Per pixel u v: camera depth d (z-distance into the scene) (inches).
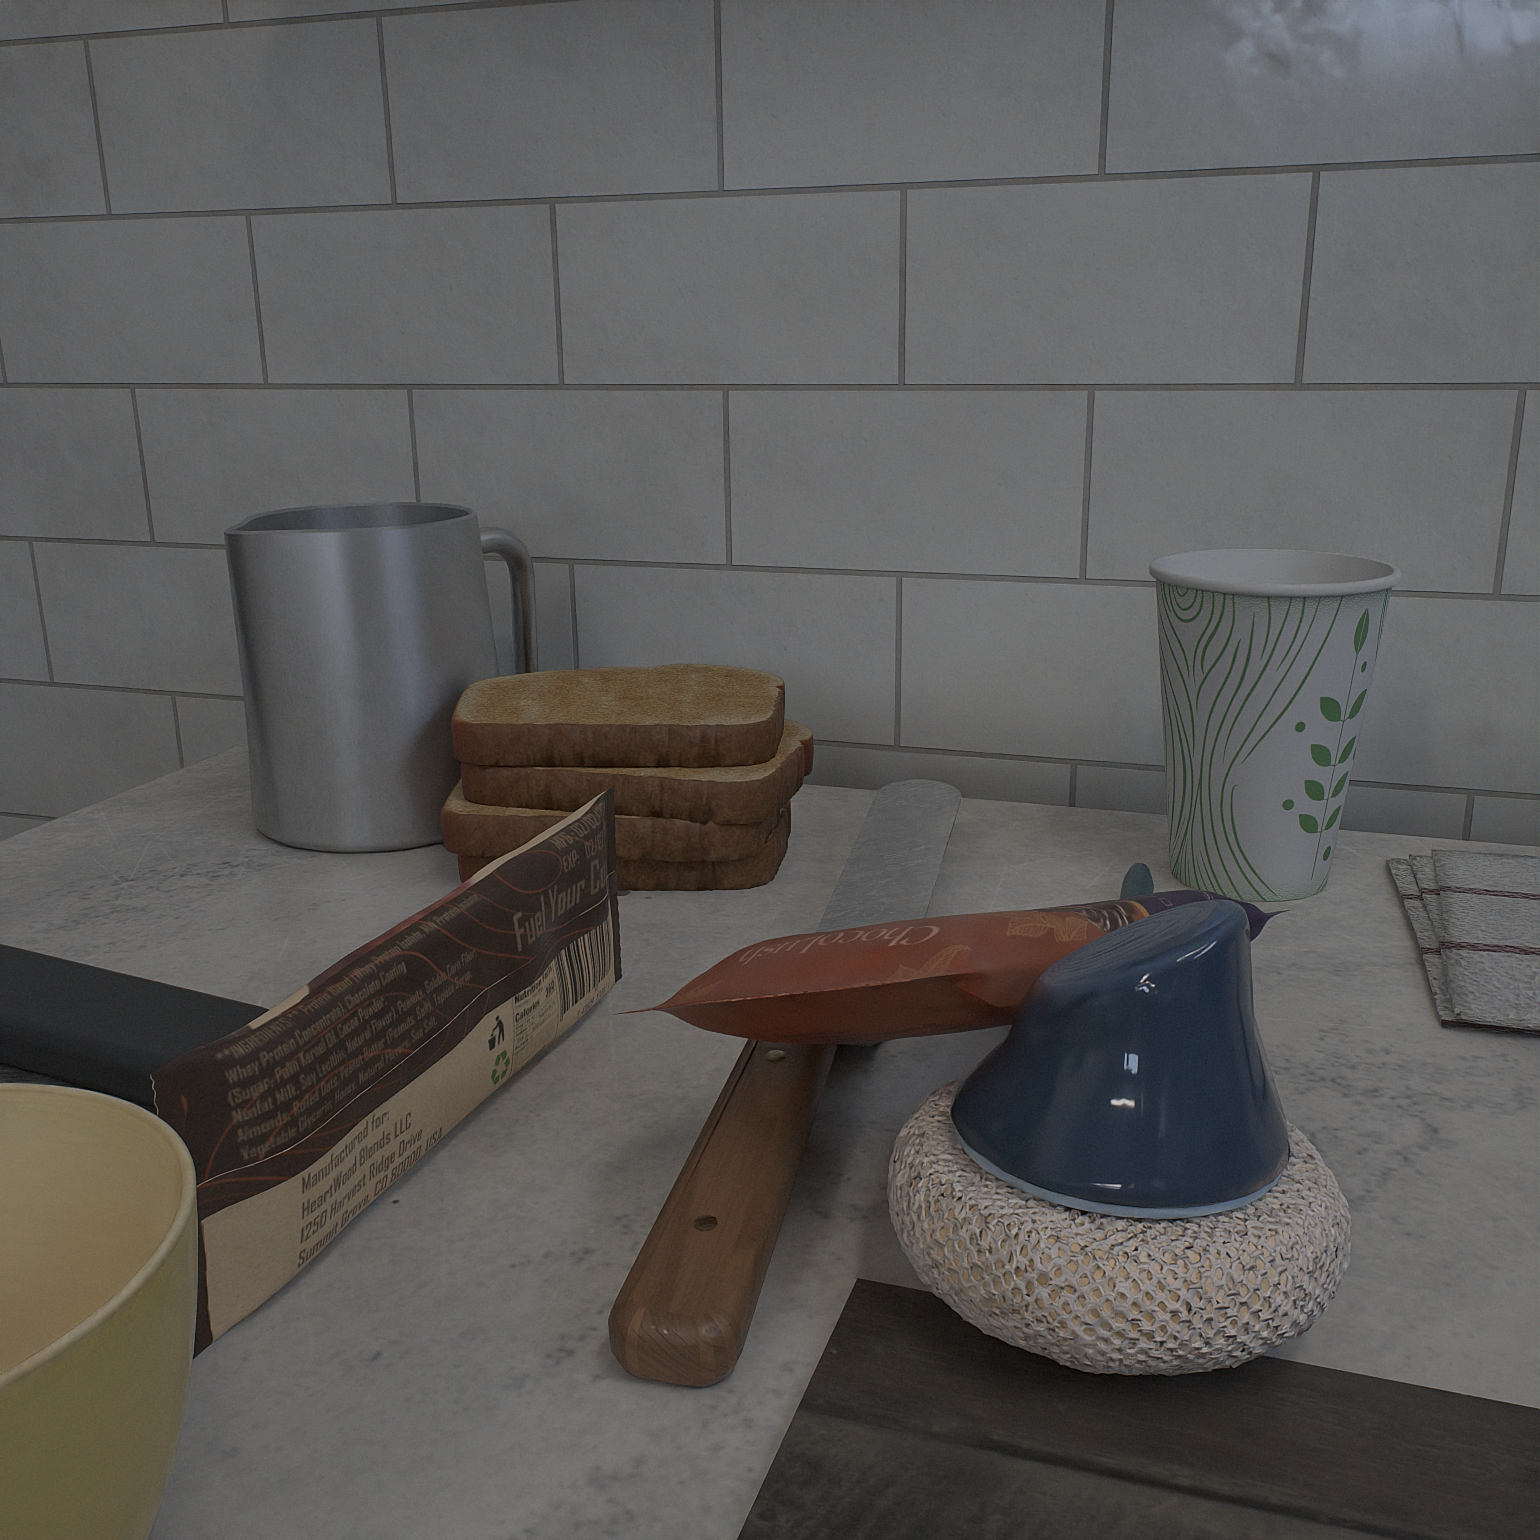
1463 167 20.91
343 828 22.28
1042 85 22.31
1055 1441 10.46
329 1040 12.18
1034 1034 11.21
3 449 30.14
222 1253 11.53
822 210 23.80
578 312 25.55
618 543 26.48
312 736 22.02
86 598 30.51
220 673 29.97
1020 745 25.17
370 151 25.94
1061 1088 10.90
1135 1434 10.52
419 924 13.70
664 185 24.49
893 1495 10.00
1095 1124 10.71
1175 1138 10.62
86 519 29.97
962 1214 10.88
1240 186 21.85
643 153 24.46
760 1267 11.67
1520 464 21.69
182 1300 8.49
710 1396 11.03
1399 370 21.85
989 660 24.94
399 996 13.14
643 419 25.70
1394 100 20.95
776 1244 12.83
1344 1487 10.03
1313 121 21.33
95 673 30.97
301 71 25.94
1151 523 23.52
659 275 24.93
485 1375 11.28
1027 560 24.29
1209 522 23.25
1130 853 22.07
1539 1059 15.85
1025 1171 10.86
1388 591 19.18
